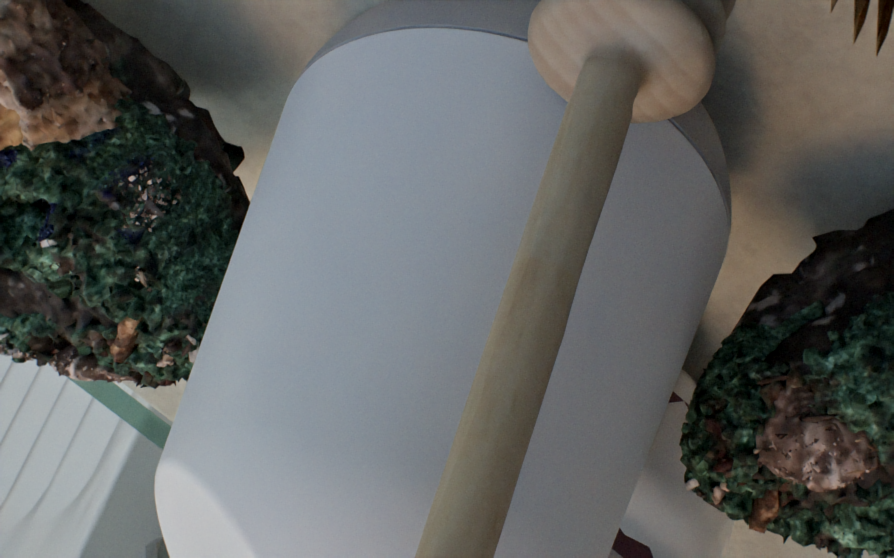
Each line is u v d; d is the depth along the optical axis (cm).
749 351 23.6
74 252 24.4
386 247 20.6
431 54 22.0
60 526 75.0
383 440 19.4
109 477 74.4
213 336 21.4
